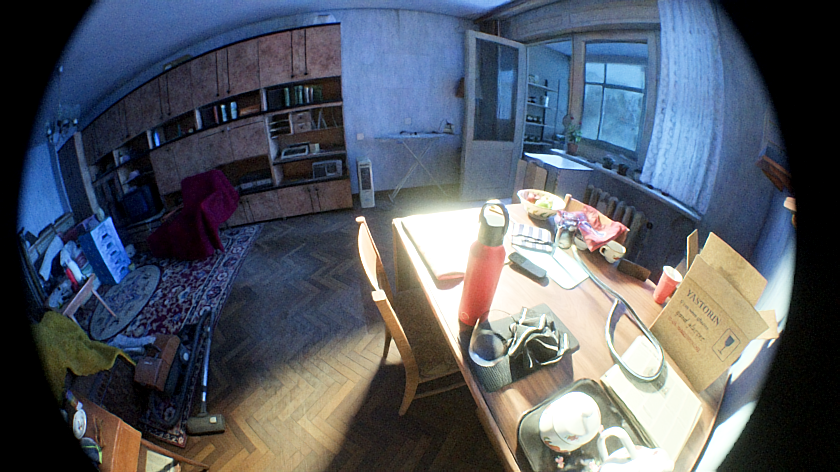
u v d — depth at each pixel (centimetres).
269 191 240.1
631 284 52.4
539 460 20.8
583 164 161.3
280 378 98.3
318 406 87.8
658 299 42.5
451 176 339.6
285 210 256.9
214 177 193.8
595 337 39.9
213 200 182.9
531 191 102.8
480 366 38.8
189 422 56.5
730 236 44.0
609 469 11.8
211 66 148.2
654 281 110.7
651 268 114.1
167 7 55.0
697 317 21.6
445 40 236.1
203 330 115.0
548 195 99.4
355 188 311.4
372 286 48.4
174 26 86.9
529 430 26.0
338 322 136.6
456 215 95.8
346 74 234.3
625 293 49.8
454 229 85.5
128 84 117.3
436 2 182.5
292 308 144.5
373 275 65.7
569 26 127.5
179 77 136.6
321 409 86.6
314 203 263.4
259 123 200.4
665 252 101.0
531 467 20.2
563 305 50.4
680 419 12.3
